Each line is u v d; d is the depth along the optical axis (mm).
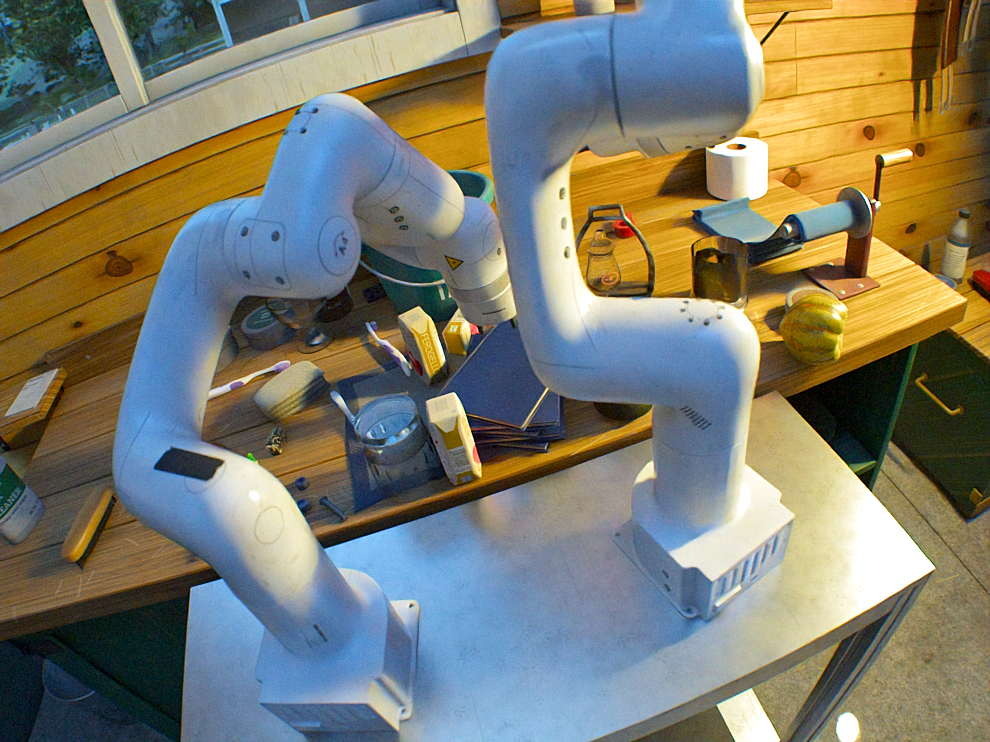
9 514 718
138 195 948
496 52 338
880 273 852
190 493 363
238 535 361
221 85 874
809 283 867
